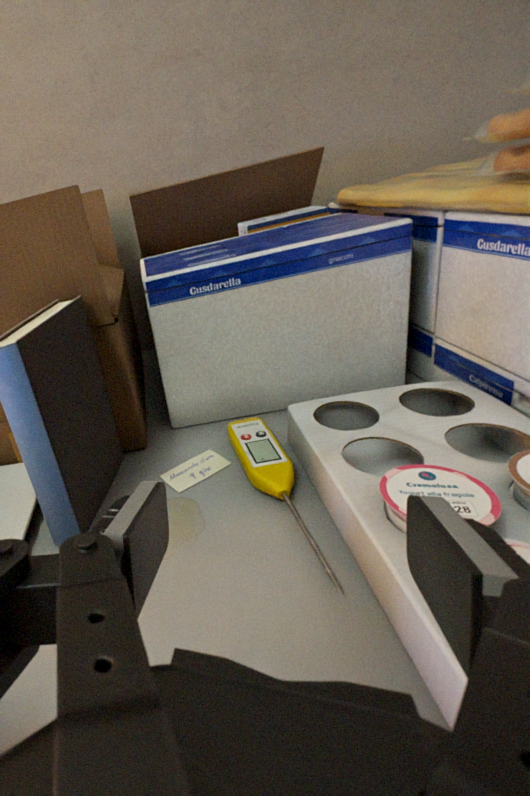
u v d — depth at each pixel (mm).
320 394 534
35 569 94
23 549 94
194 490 446
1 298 463
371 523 297
